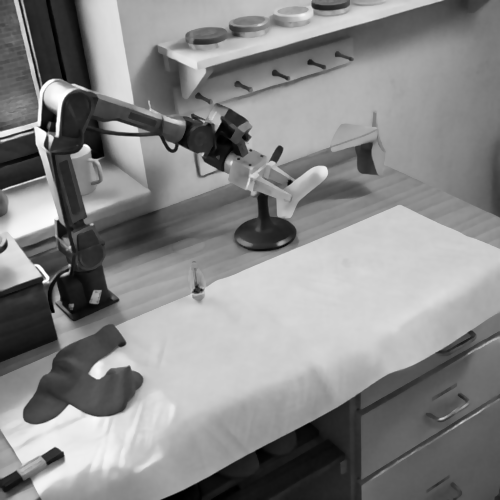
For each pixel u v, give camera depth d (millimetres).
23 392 1321
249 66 1716
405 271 1543
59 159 1353
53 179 1371
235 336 1407
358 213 1760
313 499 1850
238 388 1284
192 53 1514
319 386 1321
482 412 1812
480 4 1983
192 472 1207
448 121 2192
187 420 1231
